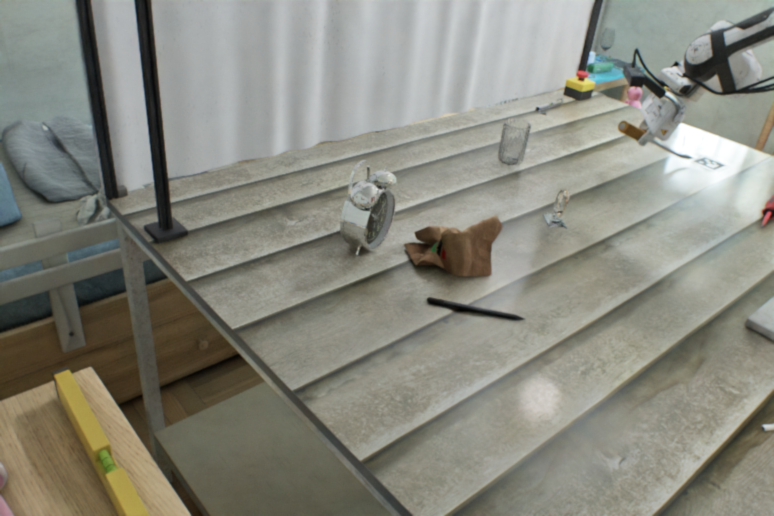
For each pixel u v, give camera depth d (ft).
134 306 4.639
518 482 2.584
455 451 2.693
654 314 3.656
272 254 3.847
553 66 6.936
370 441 2.700
